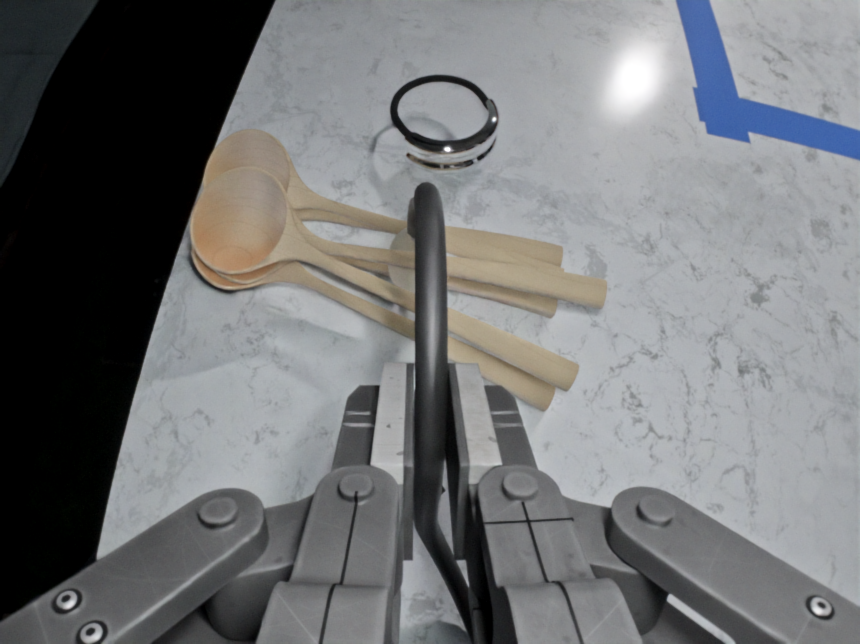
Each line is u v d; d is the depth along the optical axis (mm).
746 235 246
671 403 213
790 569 55
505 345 190
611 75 284
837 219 254
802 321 230
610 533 66
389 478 73
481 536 66
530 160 257
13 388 330
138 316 900
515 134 263
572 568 58
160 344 214
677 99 280
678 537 61
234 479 195
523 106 271
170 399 206
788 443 207
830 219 254
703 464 203
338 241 236
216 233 200
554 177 254
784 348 224
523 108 270
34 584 935
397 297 196
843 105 291
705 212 250
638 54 293
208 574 56
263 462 198
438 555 155
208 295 223
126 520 187
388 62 280
